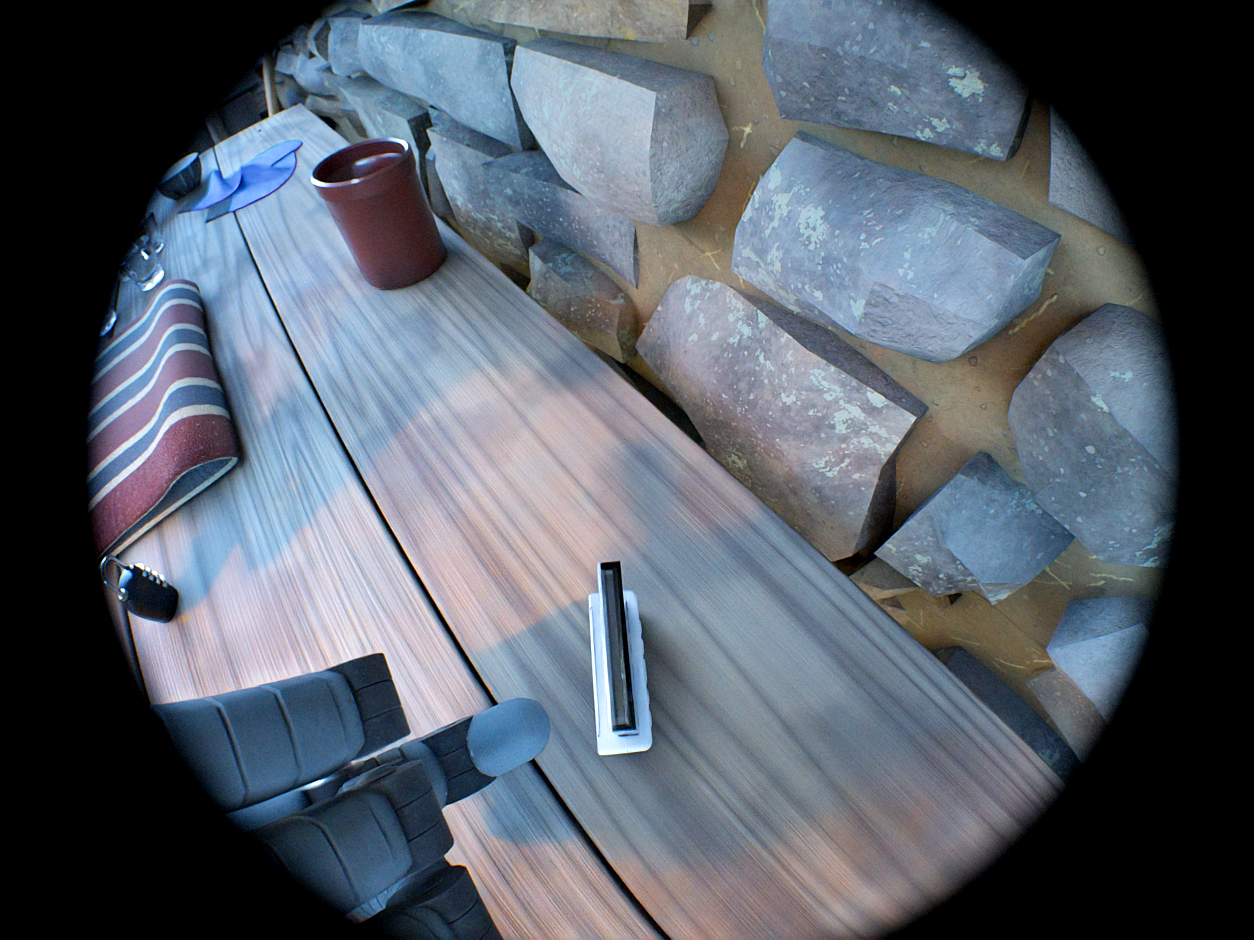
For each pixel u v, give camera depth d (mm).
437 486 352
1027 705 367
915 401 306
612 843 229
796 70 194
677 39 284
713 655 281
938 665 271
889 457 339
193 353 401
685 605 298
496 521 335
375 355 433
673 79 286
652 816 236
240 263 541
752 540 321
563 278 537
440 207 711
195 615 297
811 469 370
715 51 269
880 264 216
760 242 285
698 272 411
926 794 233
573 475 354
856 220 231
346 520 337
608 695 172
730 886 215
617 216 451
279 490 353
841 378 322
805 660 277
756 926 203
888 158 232
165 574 314
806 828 229
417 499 346
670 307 447
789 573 308
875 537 389
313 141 757
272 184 662
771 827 230
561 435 375
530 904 212
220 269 538
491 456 366
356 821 109
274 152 736
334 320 465
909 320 228
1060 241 189
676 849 226
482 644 288
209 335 465
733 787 242
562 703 269
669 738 257
